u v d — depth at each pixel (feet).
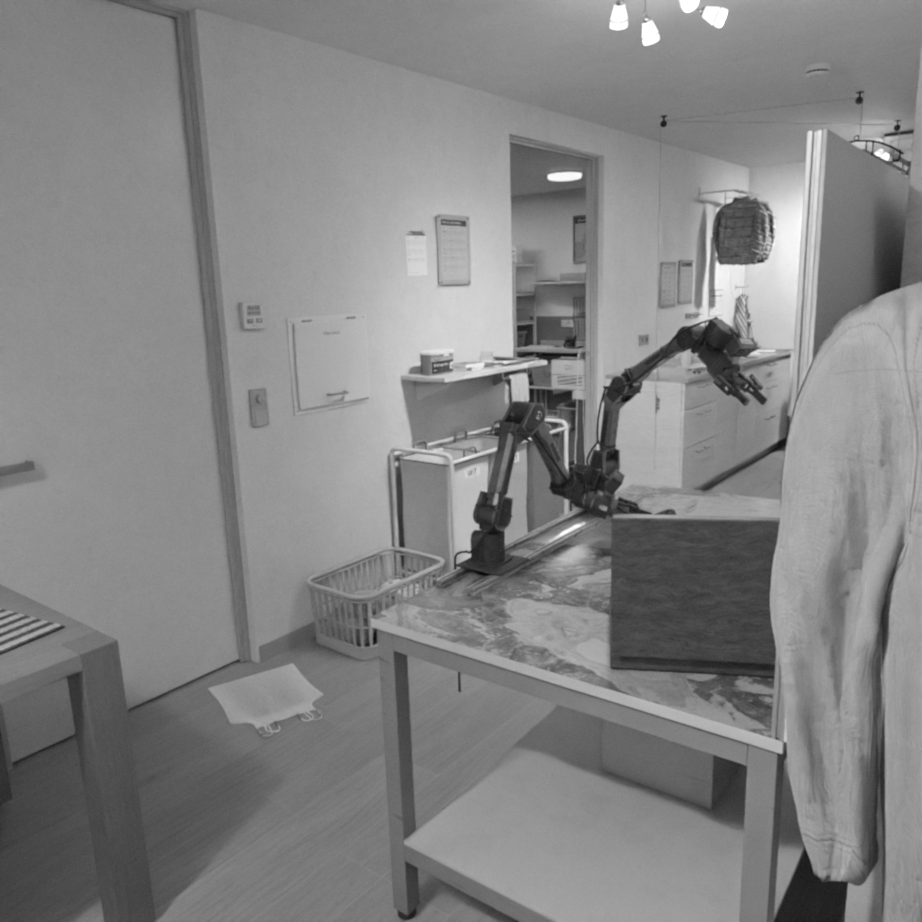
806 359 3.700
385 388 12.349
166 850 7.279
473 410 14.227
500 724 9.190
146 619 9.788
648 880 5.685
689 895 5.534
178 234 9.562
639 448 17.889
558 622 5.679
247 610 10.831
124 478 9.355
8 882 6.943
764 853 4.355
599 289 17.593
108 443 9.152
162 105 9.222
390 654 5.863
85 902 6.683
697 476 18.117
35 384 8.438
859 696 2.461
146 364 9.418
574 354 28.883
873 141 14.429
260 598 10.840
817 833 2.636
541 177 24.479
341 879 6.848
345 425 11.754
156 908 6.592
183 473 9.975
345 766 8.476
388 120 11.768
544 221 28.607
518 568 6.722
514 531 13.495
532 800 6.610
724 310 23.566
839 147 3.679
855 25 10.567
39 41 8.100
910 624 2.336
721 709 4.460
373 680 10.326
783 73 12.935
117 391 9.169
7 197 8.023
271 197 10.260
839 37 11.077
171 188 9.425
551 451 6.920
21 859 7.224
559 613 5.834
